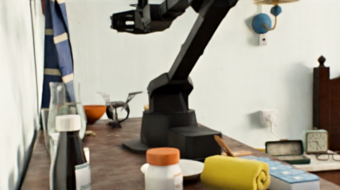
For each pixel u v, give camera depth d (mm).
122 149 1009
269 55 2237
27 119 1093
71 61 1582
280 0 2145
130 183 734
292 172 682
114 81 2054
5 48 722
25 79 1096
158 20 993
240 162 631
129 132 1239
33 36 1594
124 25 1165
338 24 2316
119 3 2031
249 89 2226
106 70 2041
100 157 934
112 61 2044
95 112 1393
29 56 1303
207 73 2163
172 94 1015
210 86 2173
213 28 833
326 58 2316
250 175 610
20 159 877
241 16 2182
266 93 2250
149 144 988
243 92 2219
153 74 2097
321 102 2242
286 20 2244
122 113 2076
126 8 2040
